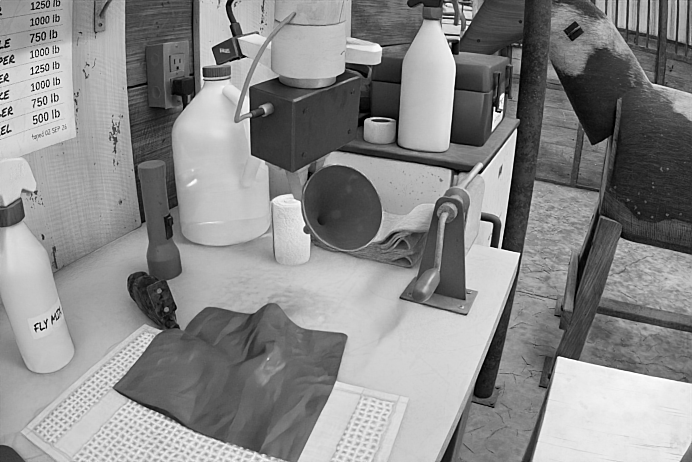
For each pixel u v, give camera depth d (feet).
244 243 2.526
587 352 6.317
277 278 2.215
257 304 2.015
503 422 5.195
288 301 2.045
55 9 1.781
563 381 1.837
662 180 4.783
